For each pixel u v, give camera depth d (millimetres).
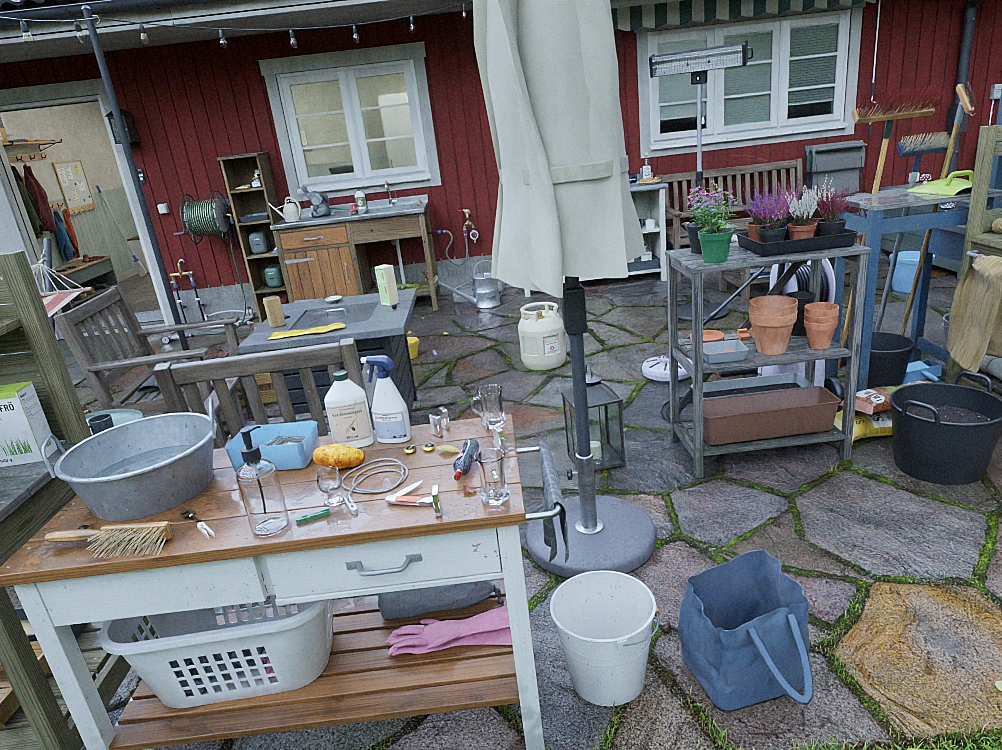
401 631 1786
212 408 1707
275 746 1853
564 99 1863
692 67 4496
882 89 6126
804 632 1776
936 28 5968
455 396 4088
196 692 1647
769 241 2663
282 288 6185
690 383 3894
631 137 6163
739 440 2902
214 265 6382
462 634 1764
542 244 1951
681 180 6248
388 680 1686
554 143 1902
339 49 5789
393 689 1665
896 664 1887
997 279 2728
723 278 5580
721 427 2864
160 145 5988
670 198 6375
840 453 2941
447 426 1790
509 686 1627
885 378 3368
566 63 1832
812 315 2753
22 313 1679
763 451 3070
